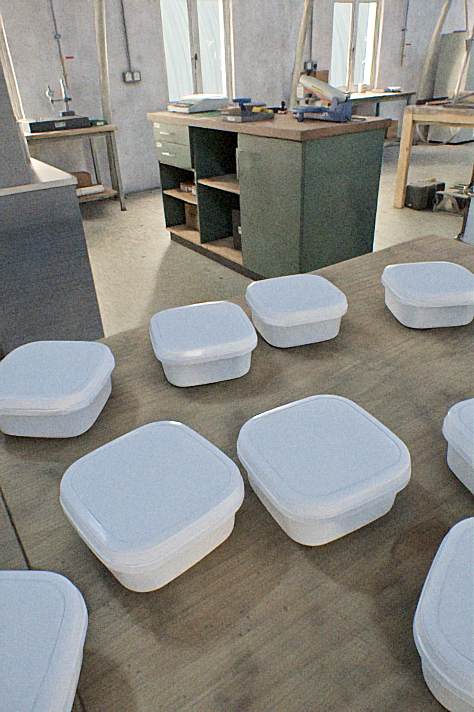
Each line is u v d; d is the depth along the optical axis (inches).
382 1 258.93
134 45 199.42
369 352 30.46
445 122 159.87
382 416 25.05
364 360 29.69
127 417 25.87
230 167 139.33
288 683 14.56
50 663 12.69
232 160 138.80
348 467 18.21
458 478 21.22
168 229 158.72
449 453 21.28
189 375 27.38
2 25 173.58
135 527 16.28
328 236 110.40
